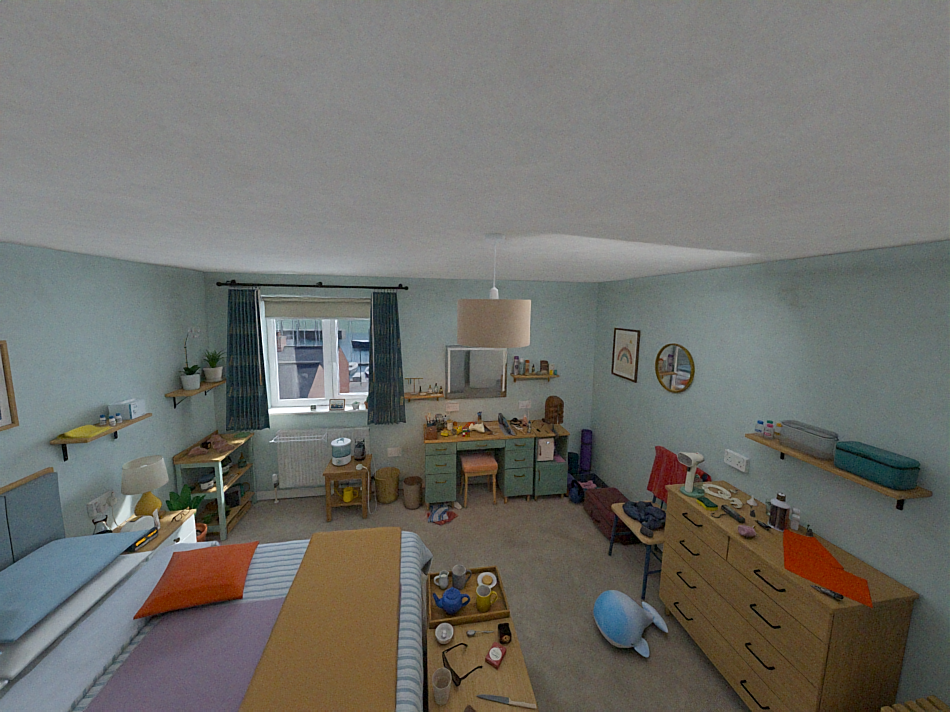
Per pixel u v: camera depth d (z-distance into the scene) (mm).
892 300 1440
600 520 3067
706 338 2378
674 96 432
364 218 1076
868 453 1405
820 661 1335
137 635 1449
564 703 1730
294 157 631
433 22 324
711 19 316
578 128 513
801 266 1783
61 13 320
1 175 745
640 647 1961
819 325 1704
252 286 3225
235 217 1087
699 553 1914
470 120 495
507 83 412
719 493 2047
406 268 2576
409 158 628
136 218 1119
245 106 468
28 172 725
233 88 429
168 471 2694
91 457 2066
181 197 885
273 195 857
